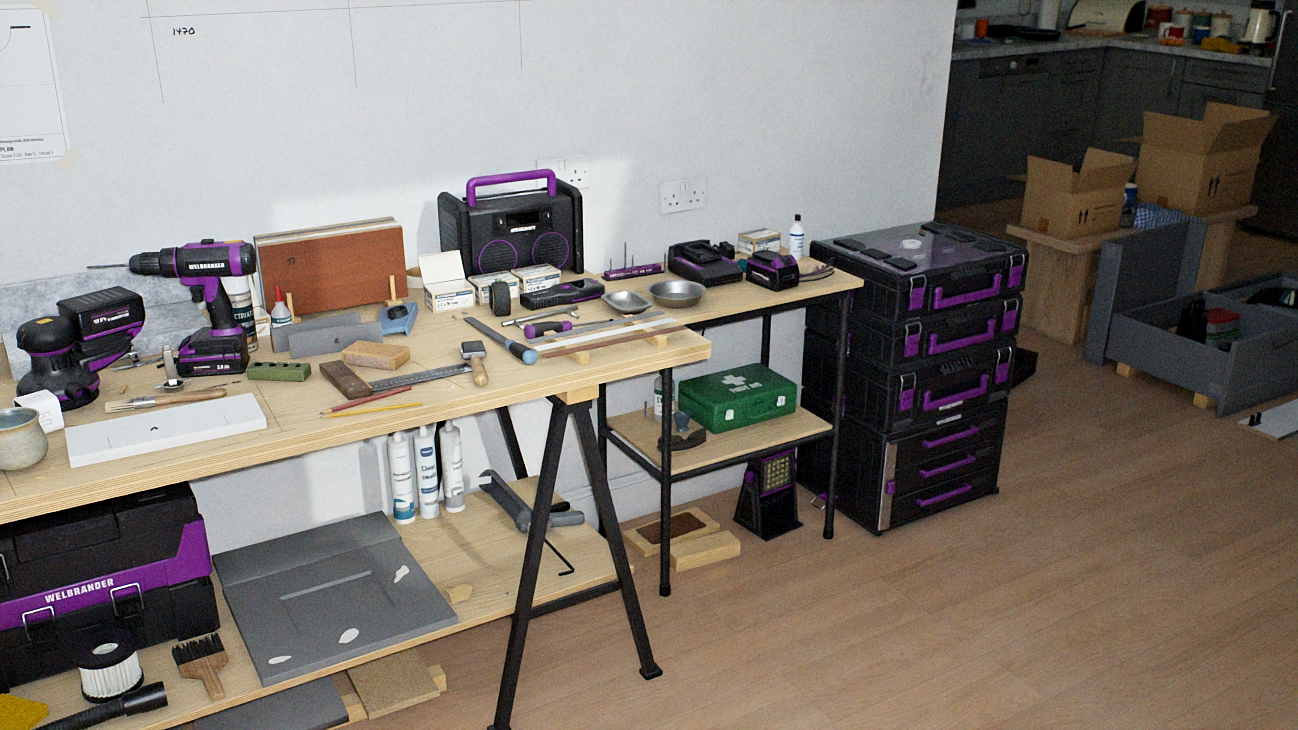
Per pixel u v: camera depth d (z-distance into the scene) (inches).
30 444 67.92
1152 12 268.35
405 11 96.56
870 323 118.41
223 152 92.70
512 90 104.14
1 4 81.26
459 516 106.39
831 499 123.01
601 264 115.71
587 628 109.60
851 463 126.02
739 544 121.21
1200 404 157.48
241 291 84.37
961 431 126.50
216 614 89.37
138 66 87.28
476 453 115.54
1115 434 149.54
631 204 115.15
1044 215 174.64
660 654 105.90
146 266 78.88
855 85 125.25
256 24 90.70
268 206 96.09
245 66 91.34
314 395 79.08
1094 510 131.03
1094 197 171.65
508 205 99.34
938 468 125.27
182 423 73.23
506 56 102.71
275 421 75.17
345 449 107.63
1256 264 218.82
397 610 91.10
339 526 103.13
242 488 103.50
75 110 86.05
